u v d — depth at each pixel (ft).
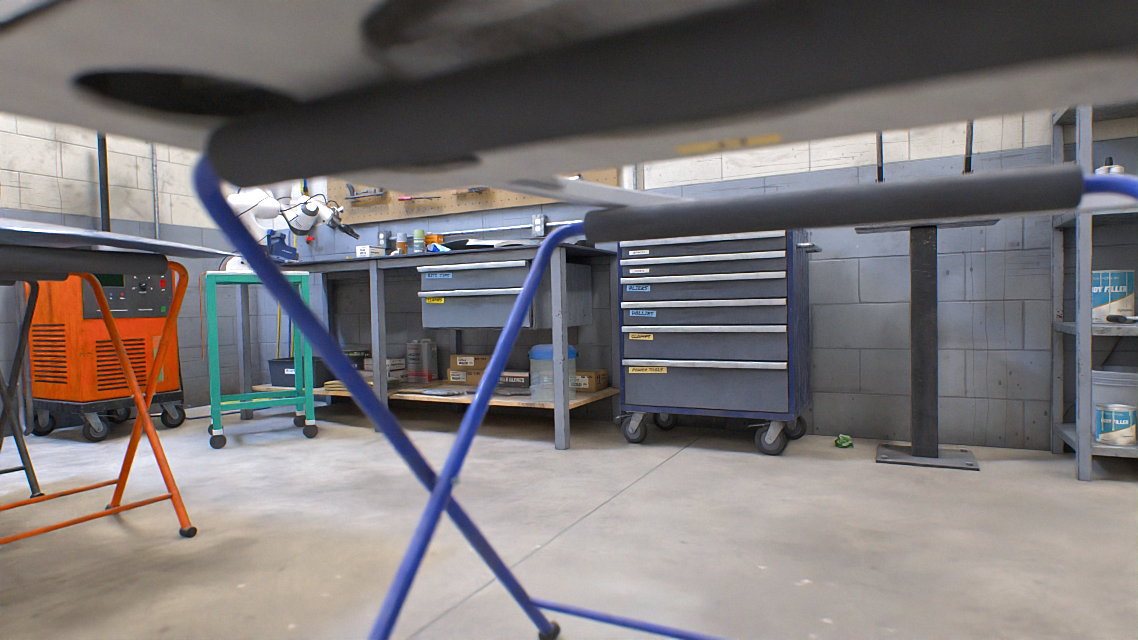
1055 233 8.233
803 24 1.057
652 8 2.053
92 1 1.104
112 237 5.186
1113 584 4.562
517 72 1.313
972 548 5.271
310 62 1.407
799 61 1.075
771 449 8.586
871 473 7.597
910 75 1.043
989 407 8.757
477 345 12.620
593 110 1.266
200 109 2.222
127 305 10.863
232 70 1.441
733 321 8.544
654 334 9.060
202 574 5.106
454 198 12.631
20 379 10.971
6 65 1.376
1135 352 8.027
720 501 6.665
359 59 1.412
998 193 2.746
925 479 7.295
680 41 1.152
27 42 1.263
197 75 2.040
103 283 10.536
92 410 10.367
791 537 5.608
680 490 7.088
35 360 10.905
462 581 4.863
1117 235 8.062
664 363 8.919
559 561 5.200
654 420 10.459
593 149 2.300
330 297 14.220
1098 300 7.583
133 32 1.231
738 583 4.718
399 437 2.751
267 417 12.649
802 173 9.740
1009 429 8.662
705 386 8.753
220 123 1.943
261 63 1.405
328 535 5.926
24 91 1.540
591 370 10.952
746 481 7.382
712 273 8.672
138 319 11.030
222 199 2.026
